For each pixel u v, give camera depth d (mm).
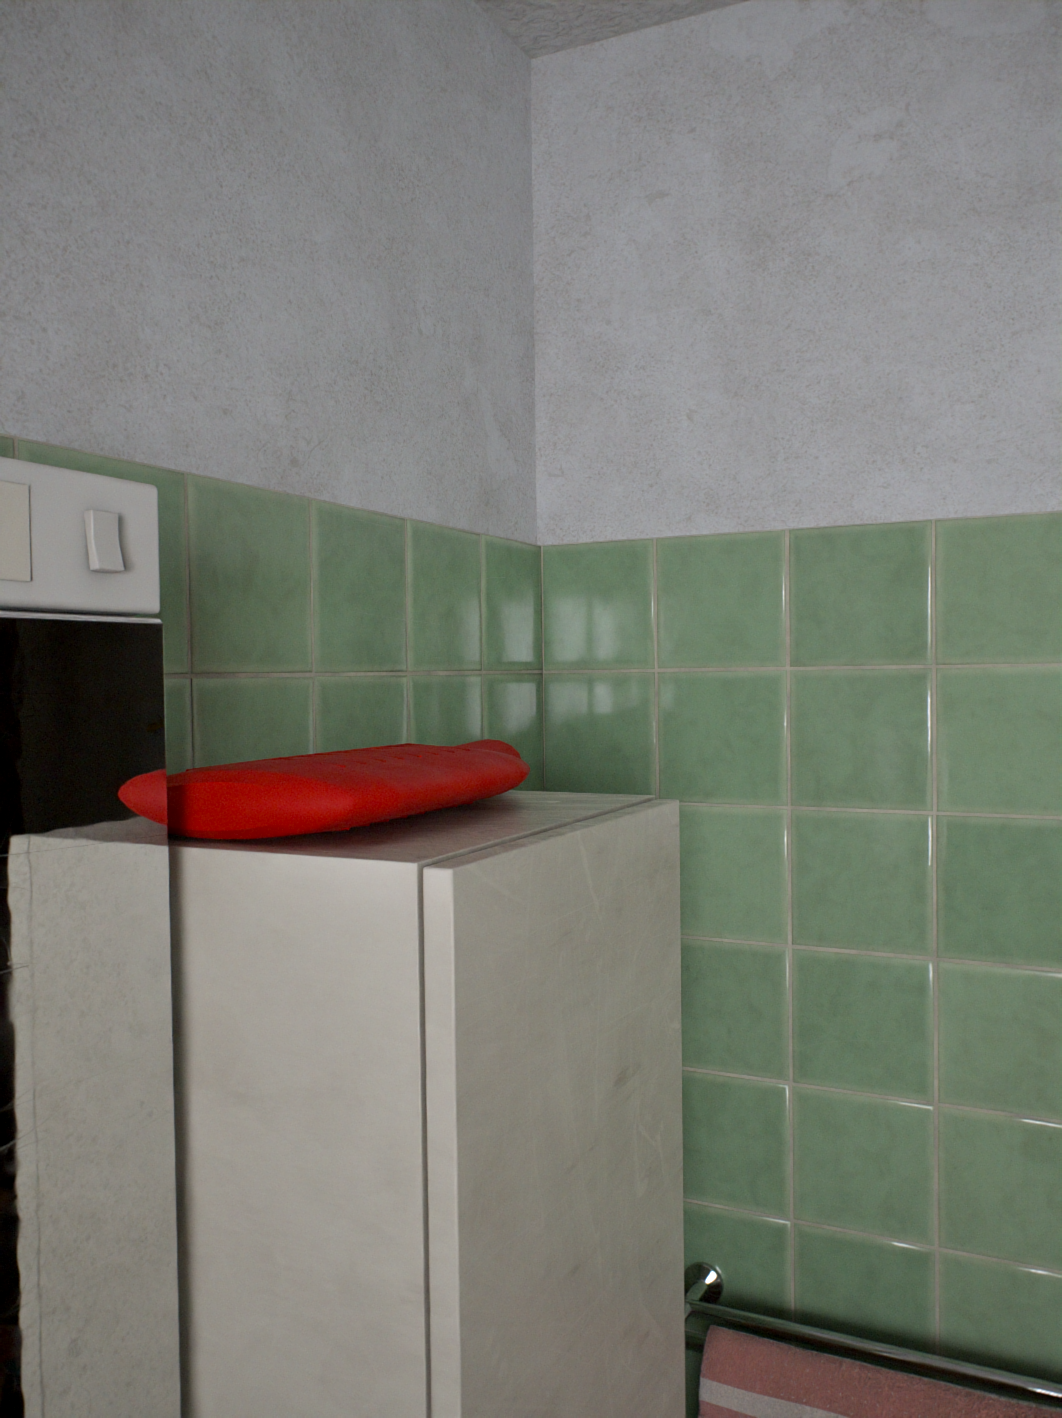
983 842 1218
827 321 1279
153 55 868
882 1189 1274
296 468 1018
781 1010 1317
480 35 1313
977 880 1222
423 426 1205
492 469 1338
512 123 1382
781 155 1296
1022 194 1191
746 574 1319
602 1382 773
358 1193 628
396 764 723
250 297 965
